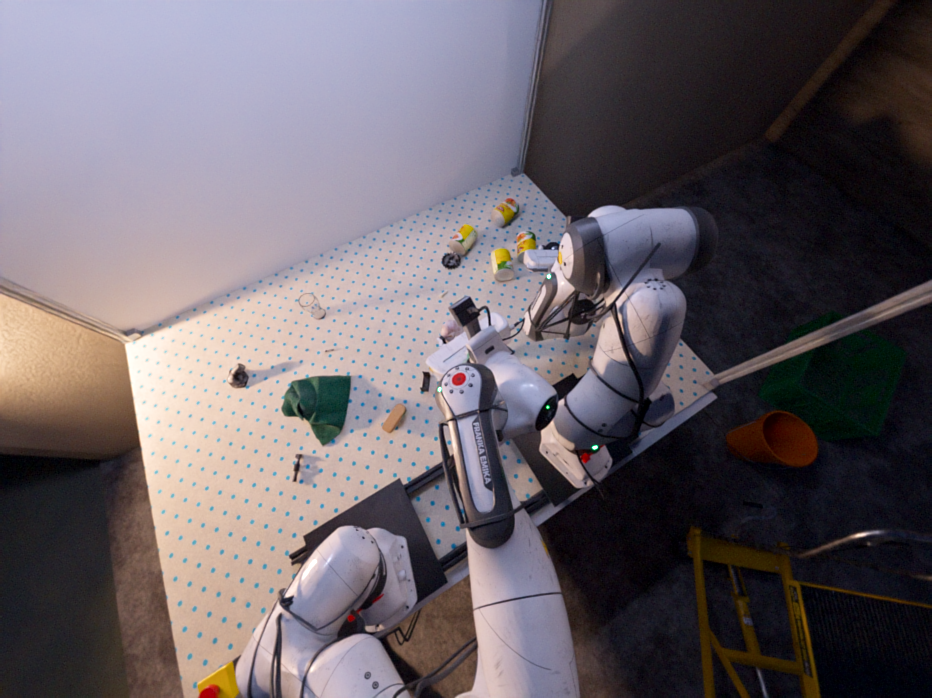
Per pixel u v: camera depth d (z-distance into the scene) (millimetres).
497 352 584
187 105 719
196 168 822
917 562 1479
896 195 2260
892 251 2236
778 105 2433
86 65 601
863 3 1906
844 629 884
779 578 1457
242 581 819
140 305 1038
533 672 296
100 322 1004
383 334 1108
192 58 665
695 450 1688
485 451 399
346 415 994
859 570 1468
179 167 802
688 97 1758
